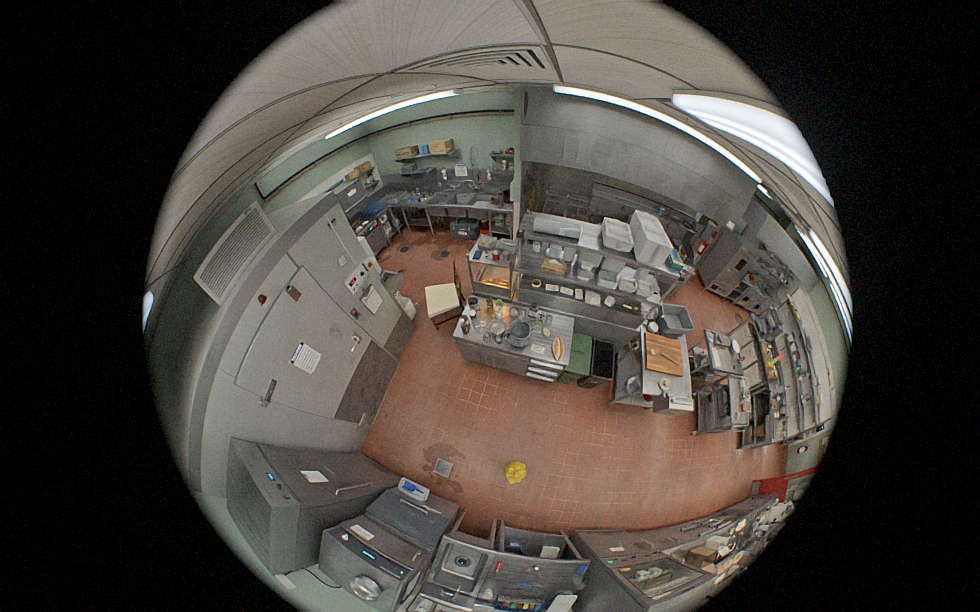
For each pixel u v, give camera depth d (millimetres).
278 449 797
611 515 1559
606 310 1896
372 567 443
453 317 3054
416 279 3743
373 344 2193
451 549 1090
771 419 944
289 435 1051
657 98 484
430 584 677
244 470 326
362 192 3050
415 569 595
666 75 175
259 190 1349
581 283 1754
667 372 1647
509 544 1262
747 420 1153
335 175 2767
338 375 1690
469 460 2122
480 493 1889
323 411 1483
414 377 2720
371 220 3655
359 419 2041
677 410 1345
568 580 696
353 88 359
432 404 2514
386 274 2708
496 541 1377
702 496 1289
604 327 2127
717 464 1503
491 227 4035
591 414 2356
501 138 2810
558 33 152
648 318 2013
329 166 2525
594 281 1751
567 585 658
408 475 1981
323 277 1380
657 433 2074
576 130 1660
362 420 2069
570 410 2410
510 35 190
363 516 935
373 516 1012
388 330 2487
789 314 1149
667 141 1275
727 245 2478
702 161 1193
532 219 1639
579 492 1814
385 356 2461
